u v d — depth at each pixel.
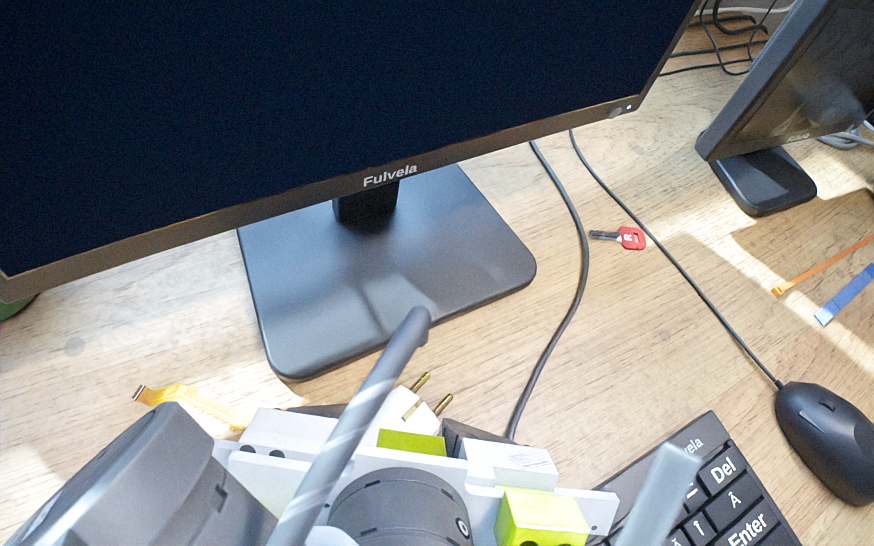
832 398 0.328
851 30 0.310
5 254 0.203
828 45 0.316
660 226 0.427
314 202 0.285
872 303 0.423
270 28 0.185
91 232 0.220
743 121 0.366
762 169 0.476
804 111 0.393
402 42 0.221
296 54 0.200
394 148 0.279
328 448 0.075
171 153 0.209
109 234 0.227
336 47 0.207
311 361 0.305
